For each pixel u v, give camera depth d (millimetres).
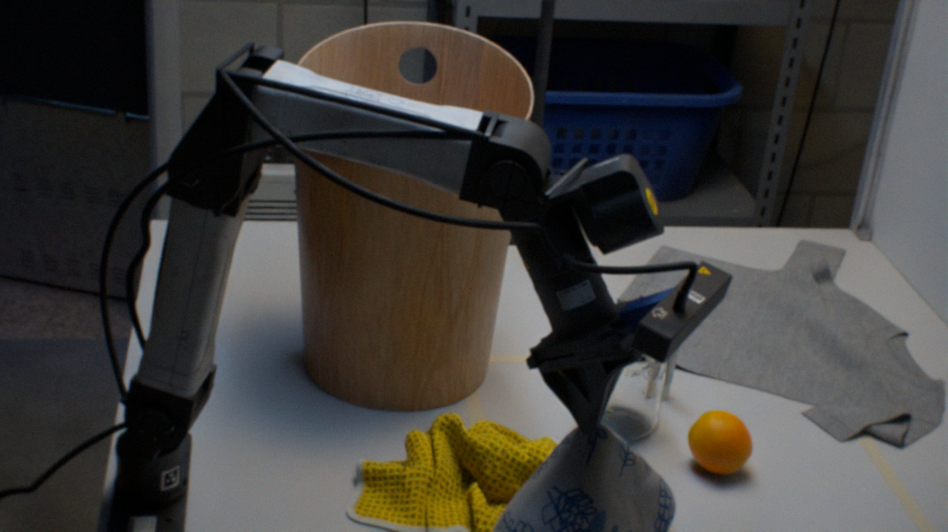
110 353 1326
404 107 1111
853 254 1977
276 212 2603
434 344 1473
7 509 2522
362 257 1417
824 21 2937
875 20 2953
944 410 1603
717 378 1628
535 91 1837
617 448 1217
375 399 1502
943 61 1814
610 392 1189
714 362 1659
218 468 1390
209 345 1241
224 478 1376
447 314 1460
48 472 1319
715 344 1700
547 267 1130
